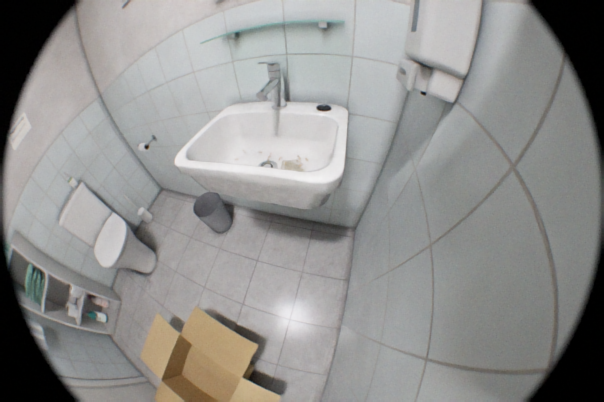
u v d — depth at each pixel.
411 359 0.164
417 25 0.123
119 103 0.577
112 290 0.760
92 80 0.351
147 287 0.857
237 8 0.265
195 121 0.675
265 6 0.264
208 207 1.135
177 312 0.786
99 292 0.548
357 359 0.376
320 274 0.970
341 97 0.482
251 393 0.410
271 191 0.380
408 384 0.129
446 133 0.222
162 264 0.985
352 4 0.229
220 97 0.556
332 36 0.325
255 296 0.896
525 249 0.058
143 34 0.266
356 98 0.471
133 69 0.401
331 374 0.557
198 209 1.038
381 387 0.186
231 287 0.924
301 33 0.332
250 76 0.473
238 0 0.244
